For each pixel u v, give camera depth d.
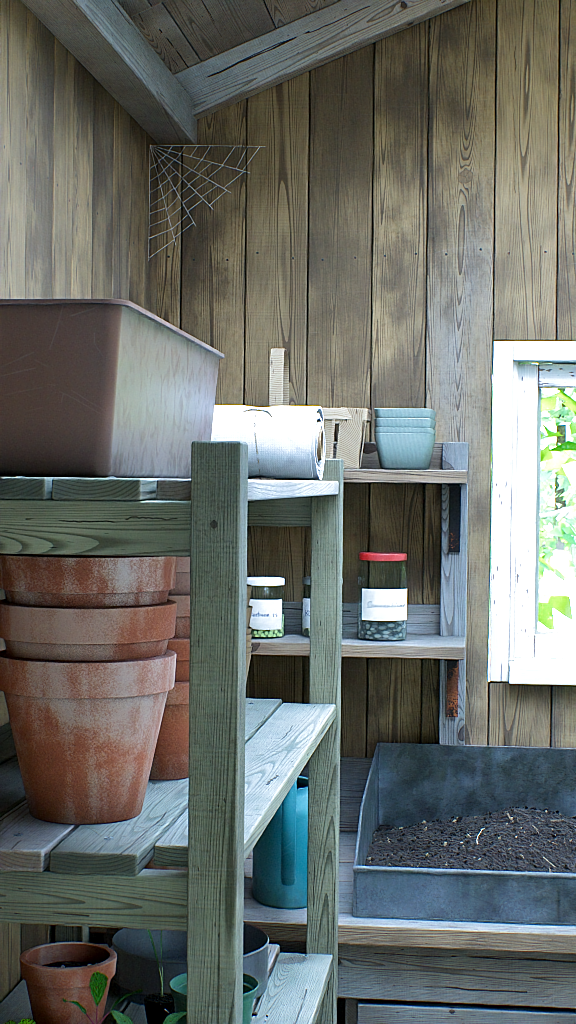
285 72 2.795
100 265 2.454
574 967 2.234
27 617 1.362
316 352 2.850
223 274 2.868
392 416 2.629
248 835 1.354
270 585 2.685
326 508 2.155
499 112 2.804
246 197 2.863
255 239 2.860
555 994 2.237
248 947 2.090
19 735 1.393
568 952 2.201
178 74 2.818
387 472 2.607
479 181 2.811
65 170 2.241
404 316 2.831
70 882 1.289
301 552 2.860
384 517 2.841
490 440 2.817
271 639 2.679
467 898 2.256
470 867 2.424
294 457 2.011
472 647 2.826
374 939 2.233
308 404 2.854
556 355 2.796
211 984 1.268
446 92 2.815
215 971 1.268
